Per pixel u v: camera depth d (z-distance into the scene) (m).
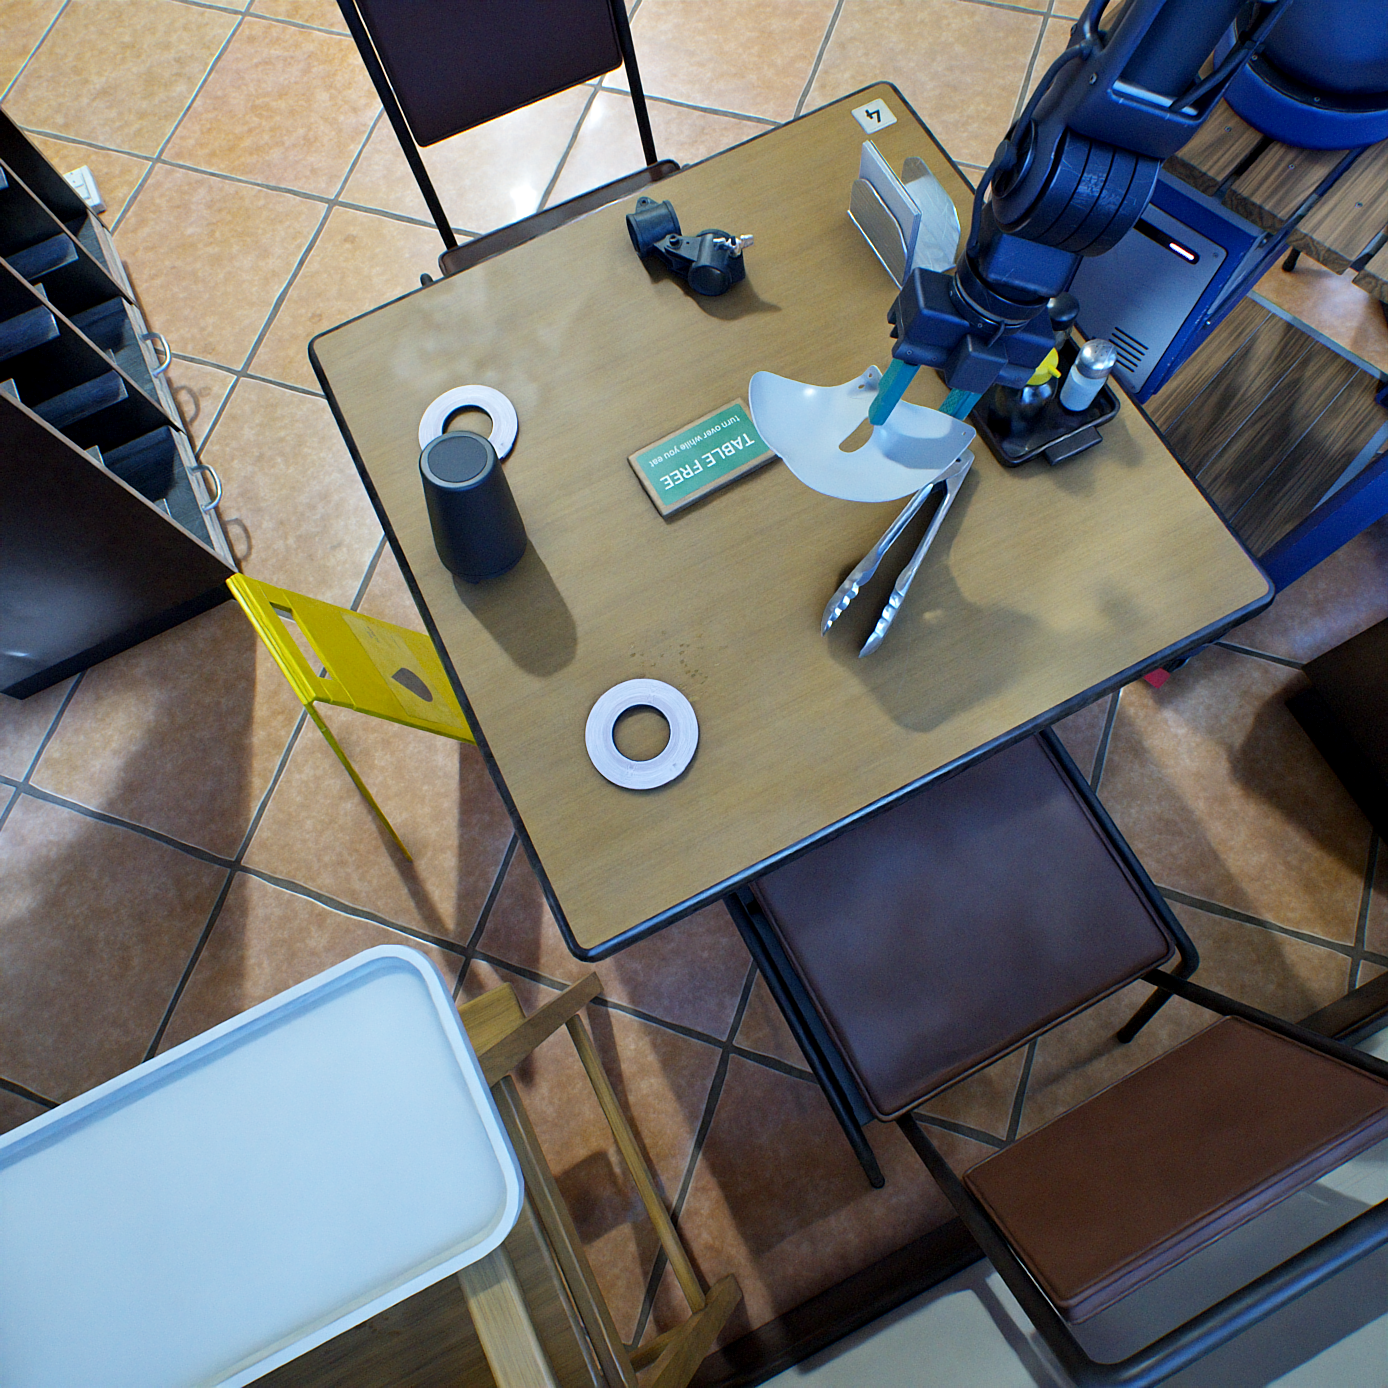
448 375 0.989
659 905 0.821
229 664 1.698
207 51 2.136
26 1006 1.546
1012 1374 0.930
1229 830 1.506
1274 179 0.854
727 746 0.857
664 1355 1.035
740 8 2.072
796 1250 1.375
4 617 1.479
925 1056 1.005
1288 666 1.577
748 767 0.851
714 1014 1.476
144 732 1.671
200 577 1.620
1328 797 1.511
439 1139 0.783
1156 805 1.525
